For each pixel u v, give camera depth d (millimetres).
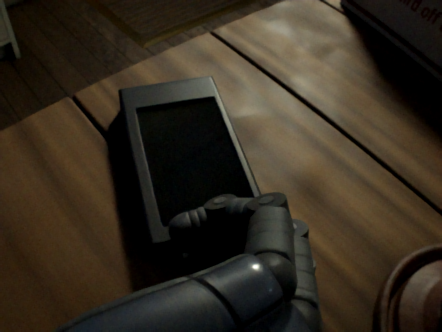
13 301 222
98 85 334
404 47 402
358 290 246
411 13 386
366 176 300
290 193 285
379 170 305
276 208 132
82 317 88
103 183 277
